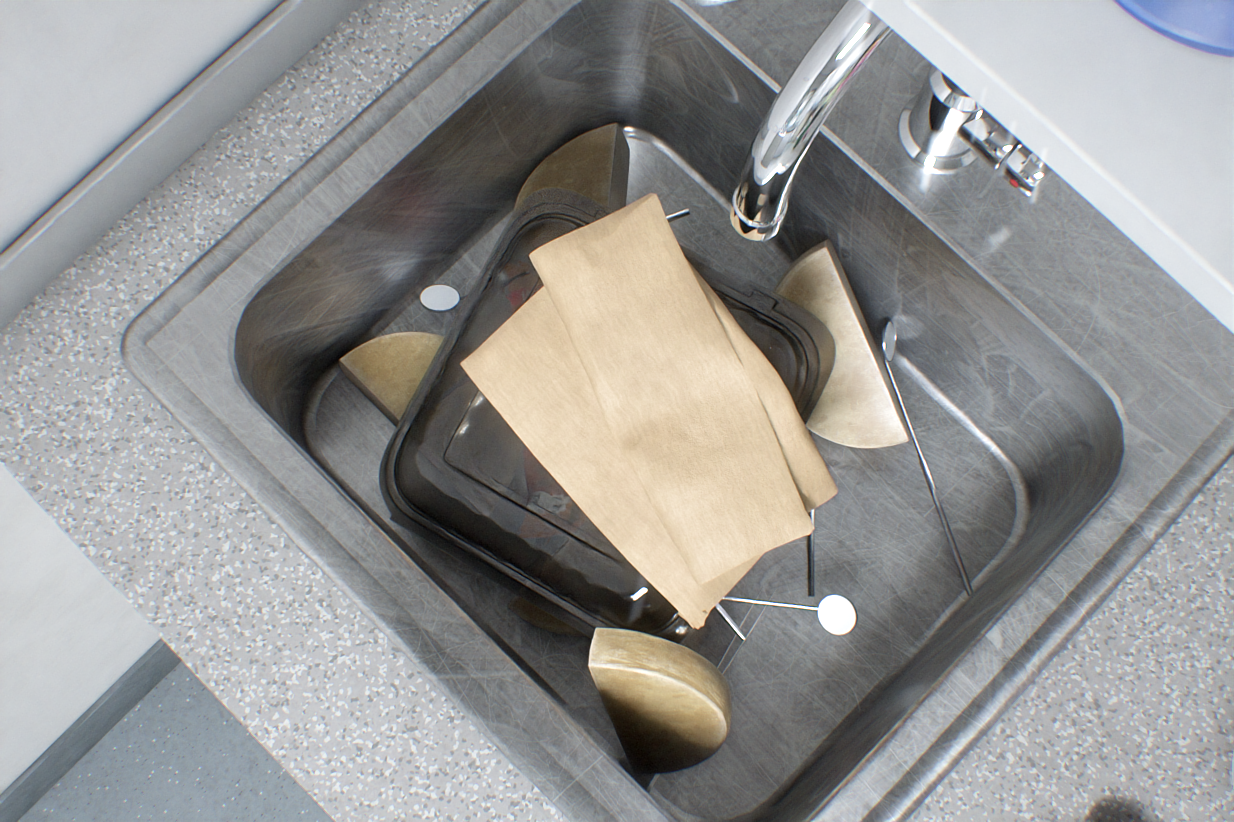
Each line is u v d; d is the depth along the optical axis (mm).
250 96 1094
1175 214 555
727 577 1083
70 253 1059
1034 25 572
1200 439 1054
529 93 1167
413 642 1013
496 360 1096
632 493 1071
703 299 1060
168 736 1887
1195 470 1048
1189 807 1000
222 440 1041
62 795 1867
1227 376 1065
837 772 1047
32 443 1042
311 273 1109
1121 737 1010
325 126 1098
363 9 1119
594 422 1082
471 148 1159
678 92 1211
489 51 1110
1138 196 557
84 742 1842
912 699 1035
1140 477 1048
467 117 1122
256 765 1881
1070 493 1138
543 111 1204
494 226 1264
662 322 1057
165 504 1035
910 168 1095
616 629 1068
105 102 987
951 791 1001
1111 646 1024
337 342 1214
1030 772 1004
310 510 1033
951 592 1203
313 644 1016
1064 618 1023
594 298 1066
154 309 1061
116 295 1067
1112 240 1086
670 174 1277
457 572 1200
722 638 1192
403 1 1121
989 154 1039
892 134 1101
